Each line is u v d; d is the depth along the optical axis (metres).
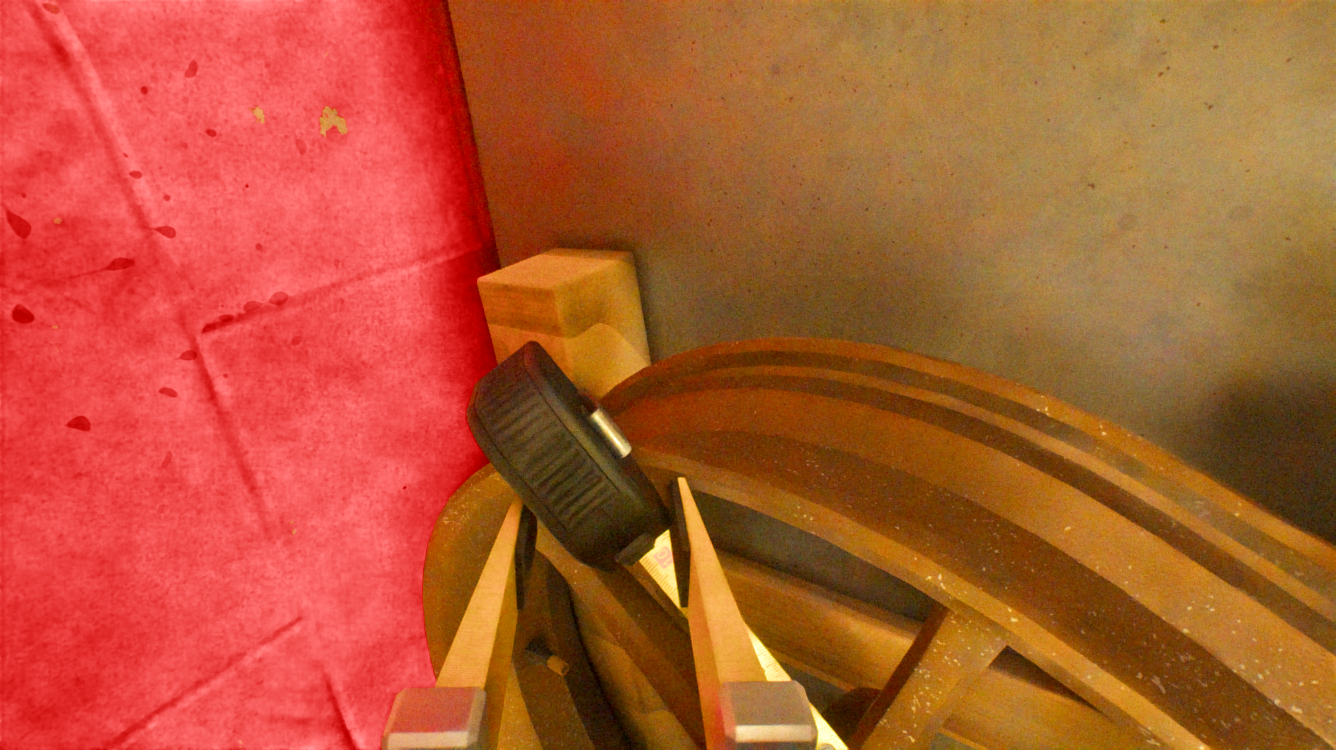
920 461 0.255
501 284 0.428
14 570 0.367
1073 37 0.269
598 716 0.528
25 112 0.336
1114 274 0.290
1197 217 0.268
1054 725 0.370
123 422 0.385
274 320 0.432
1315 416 0.273
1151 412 0.302
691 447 0.297
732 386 0.315
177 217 0.384
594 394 0.436
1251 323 0.271
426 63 0.473
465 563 0.387
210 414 0.416
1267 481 0.289
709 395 0.315
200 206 0.391
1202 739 0.162
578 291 0.414
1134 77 0.263
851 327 0.372
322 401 0.466
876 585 0.430
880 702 0.276
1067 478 0.240
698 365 0.340
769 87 0.349
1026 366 0.325
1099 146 0.277
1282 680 0.214
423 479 0.538
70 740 0.403
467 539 0.365
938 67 0.300
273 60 0.403
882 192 0.335
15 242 0.341
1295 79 0.244
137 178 0.368
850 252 0.356
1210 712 0.203
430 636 0.427
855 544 0.196
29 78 0.336
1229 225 0.264
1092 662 0.168
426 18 0.466
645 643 0.364
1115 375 0.304
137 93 0.362
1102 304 0.297
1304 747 0.207
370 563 0.519
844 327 0.375
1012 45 0.281
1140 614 0.219
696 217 0.406
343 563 0.502
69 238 0.353
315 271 0.445
